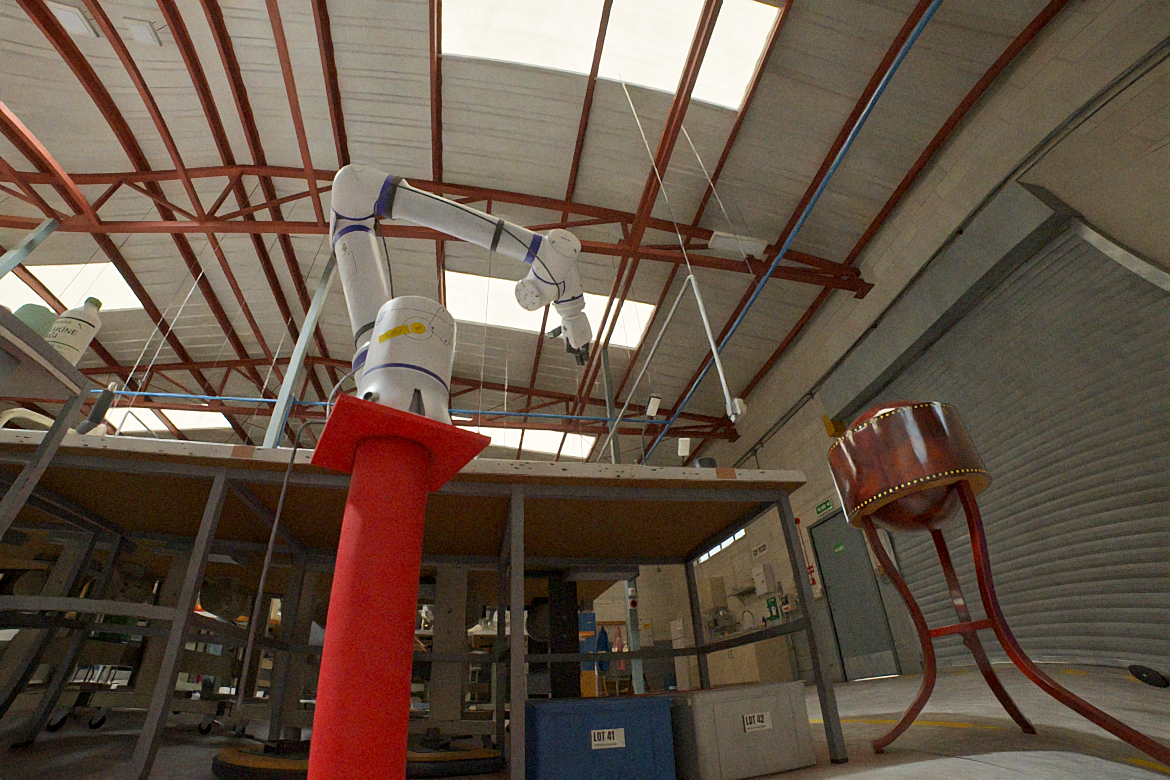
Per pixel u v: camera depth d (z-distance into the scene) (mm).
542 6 3596
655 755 927
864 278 5263
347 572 600
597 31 3739
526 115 4465
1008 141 3404
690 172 4806
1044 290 3138
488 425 7686
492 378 8289
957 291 3686
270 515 1392
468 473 1167
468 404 9060
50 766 977
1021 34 3255
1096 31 2995
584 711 965
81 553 1539
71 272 5727
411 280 6506
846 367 5220
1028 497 3173
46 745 1214
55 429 787
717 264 4917
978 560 987
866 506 1186
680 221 5326
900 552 4452
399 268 6333
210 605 2141
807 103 3977
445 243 5563
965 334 3854
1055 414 3030
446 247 5976
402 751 520
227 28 3750
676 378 7806
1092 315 2841
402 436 712
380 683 532
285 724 2222
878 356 4704
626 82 4092
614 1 3512
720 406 8347
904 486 1091
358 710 505
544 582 2294
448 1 3611
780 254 2540
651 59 3911
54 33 3589
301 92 4312
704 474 1252
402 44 3897
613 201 5207
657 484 1254
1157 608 2515
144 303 6277
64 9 3337
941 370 4127
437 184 4997
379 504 650
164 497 1318
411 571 636
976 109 3667
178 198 5157
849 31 3395
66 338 835
